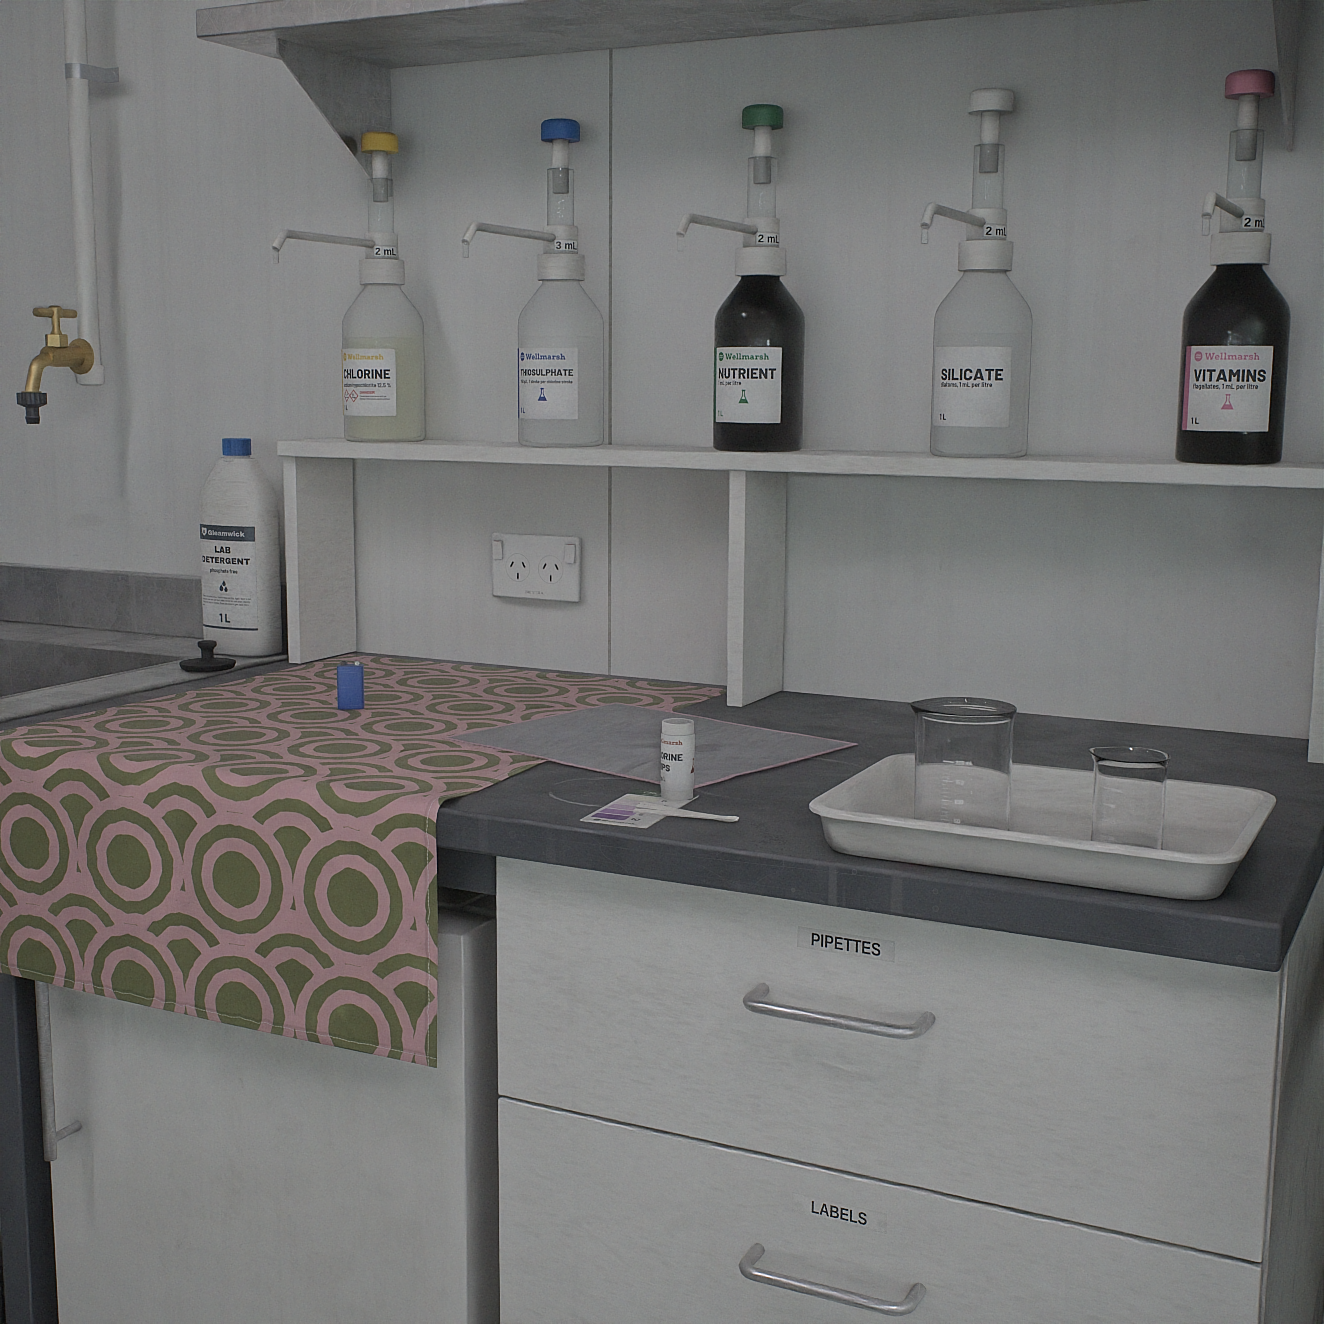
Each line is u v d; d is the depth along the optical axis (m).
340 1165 1.512
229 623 2.093
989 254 1.637
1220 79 1.609
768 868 1.239
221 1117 1.567
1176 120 1.632
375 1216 1.502
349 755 1.548
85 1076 1.638
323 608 2.074
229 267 2.156
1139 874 1.134
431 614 2.092
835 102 1.778
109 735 1.628
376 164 1.948
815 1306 1.306
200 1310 1.613
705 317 1.876
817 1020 1.226
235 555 2.075
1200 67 1.616
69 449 2.319
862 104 1.765
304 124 2.076
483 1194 1.481
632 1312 1.383
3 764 1.569
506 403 2.004
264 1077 1.537
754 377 1.739
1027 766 1.365
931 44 1.725
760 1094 1.302
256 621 2.084
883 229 1.774
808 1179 1.294
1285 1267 1.292
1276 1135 1.153
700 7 1.664
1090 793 1.342
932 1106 1.240
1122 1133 1.179
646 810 1.348
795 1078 1.287
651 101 1.870
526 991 1.385
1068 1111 1.195
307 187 2.087
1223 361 1.533
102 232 2.240
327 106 1.909
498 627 2.052
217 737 1.622
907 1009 1.238
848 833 1.223
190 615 2.235
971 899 1.173
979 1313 1.246
